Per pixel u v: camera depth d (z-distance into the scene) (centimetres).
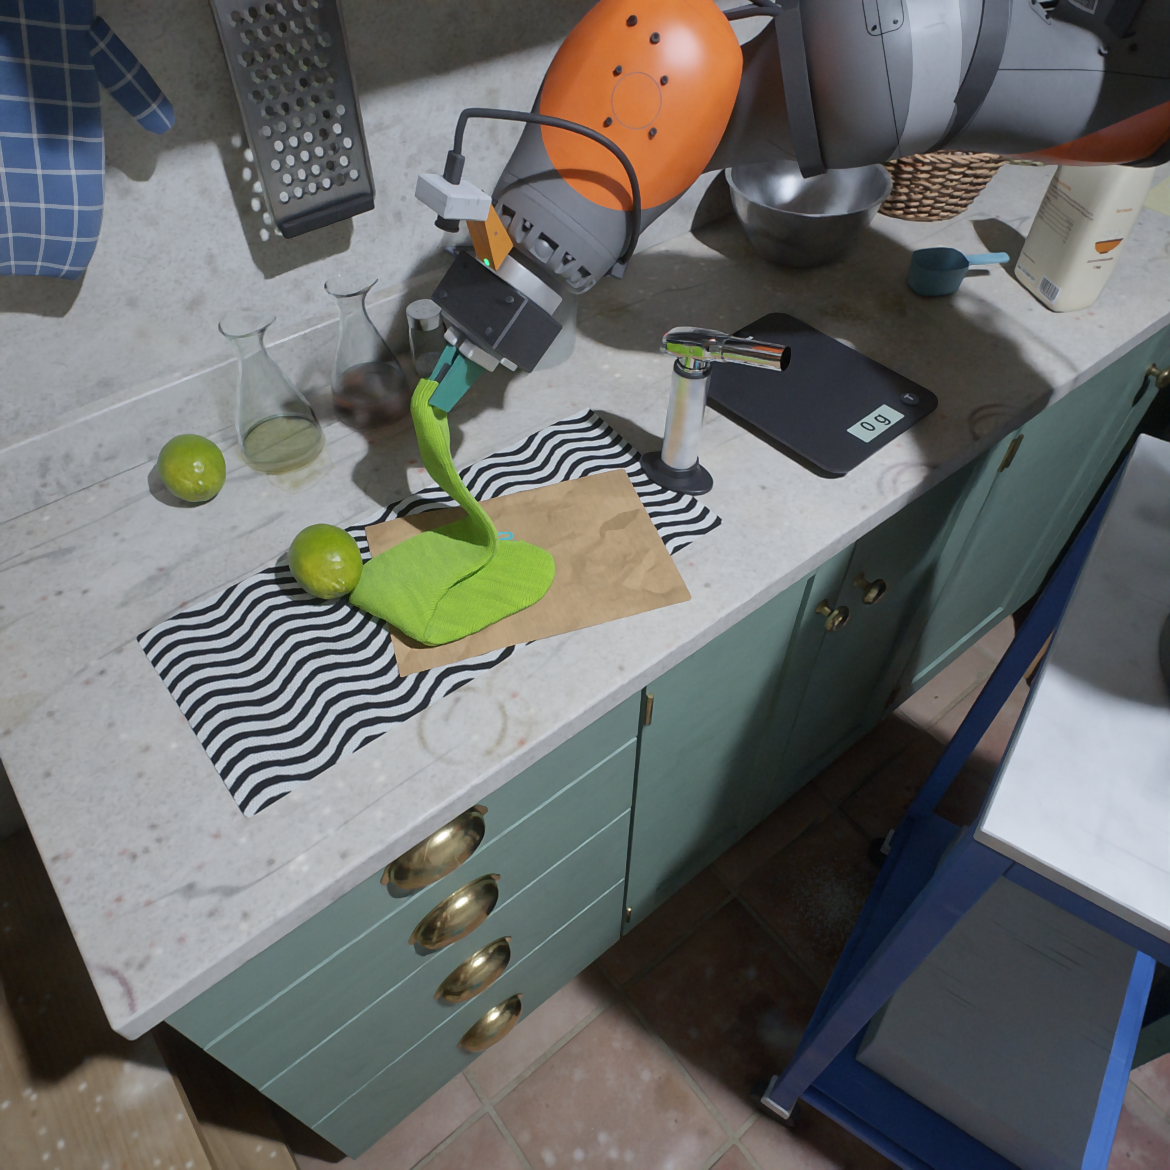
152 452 83.7
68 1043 85.8
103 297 75.4
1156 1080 129.7
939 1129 106.8
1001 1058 102.7
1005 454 107.4
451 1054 112.8
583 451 84.9
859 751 165.5
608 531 77.7
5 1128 81.2
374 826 60.0
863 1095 109.2
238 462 84.1
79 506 80.3
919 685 159.1
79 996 88.6
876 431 84.1
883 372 90.2
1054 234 97.3
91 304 75.1
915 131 61.2
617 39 56.3
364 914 72.5
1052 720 60.6
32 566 75.5
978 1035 104.3
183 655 69.2
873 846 147.8
